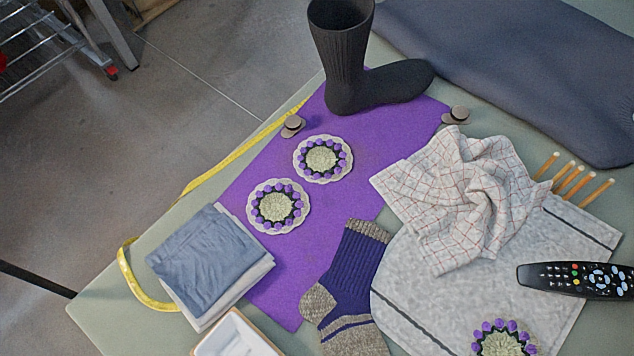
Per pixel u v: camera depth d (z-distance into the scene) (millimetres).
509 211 708
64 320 1493
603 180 796
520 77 889
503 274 712
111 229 1661
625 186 788
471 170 728
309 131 874
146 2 2179
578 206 762
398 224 768
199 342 646
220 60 2092
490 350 650
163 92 2003
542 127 832
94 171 1798
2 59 1684
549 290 676
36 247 1635
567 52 918
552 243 735
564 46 923
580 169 695
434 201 760
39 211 1713
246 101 1956
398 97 870
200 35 2186
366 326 672
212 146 1838
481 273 714
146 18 2208
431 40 960
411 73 868
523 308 684
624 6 1027
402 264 727
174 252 743
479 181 699
